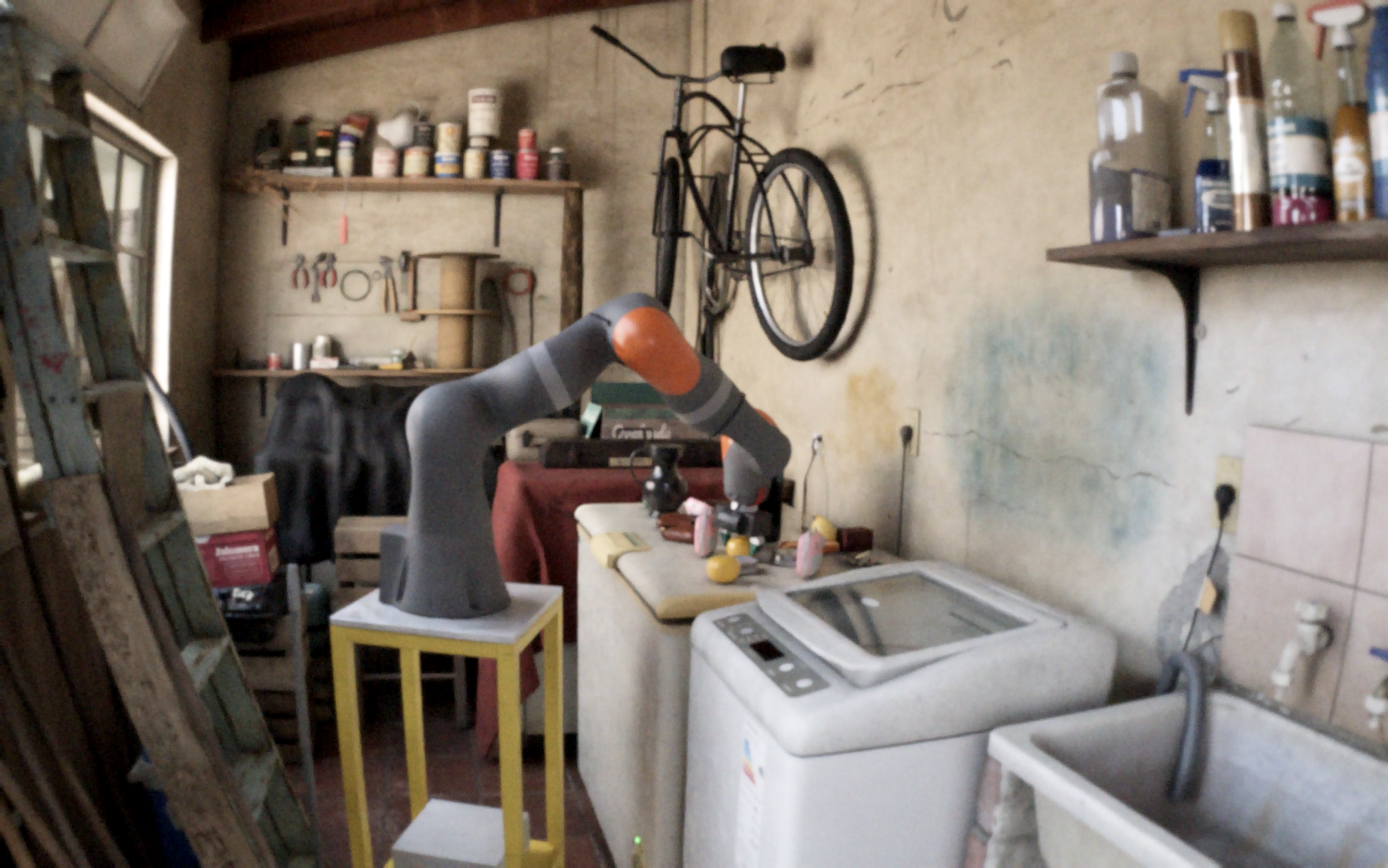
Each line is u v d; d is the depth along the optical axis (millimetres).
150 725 1505
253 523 2864
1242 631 1275
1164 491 1494
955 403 2209
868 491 2672
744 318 3743
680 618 1855
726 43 3926
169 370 3260
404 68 4121
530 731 3083
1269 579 1226
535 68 4262
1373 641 1011
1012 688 1306
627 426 3608
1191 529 1423
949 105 2182
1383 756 957
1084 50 1649
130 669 1489
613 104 4363
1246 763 1188
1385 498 1009
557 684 2060
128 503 1668
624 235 4437
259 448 4139
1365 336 1055
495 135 4065
